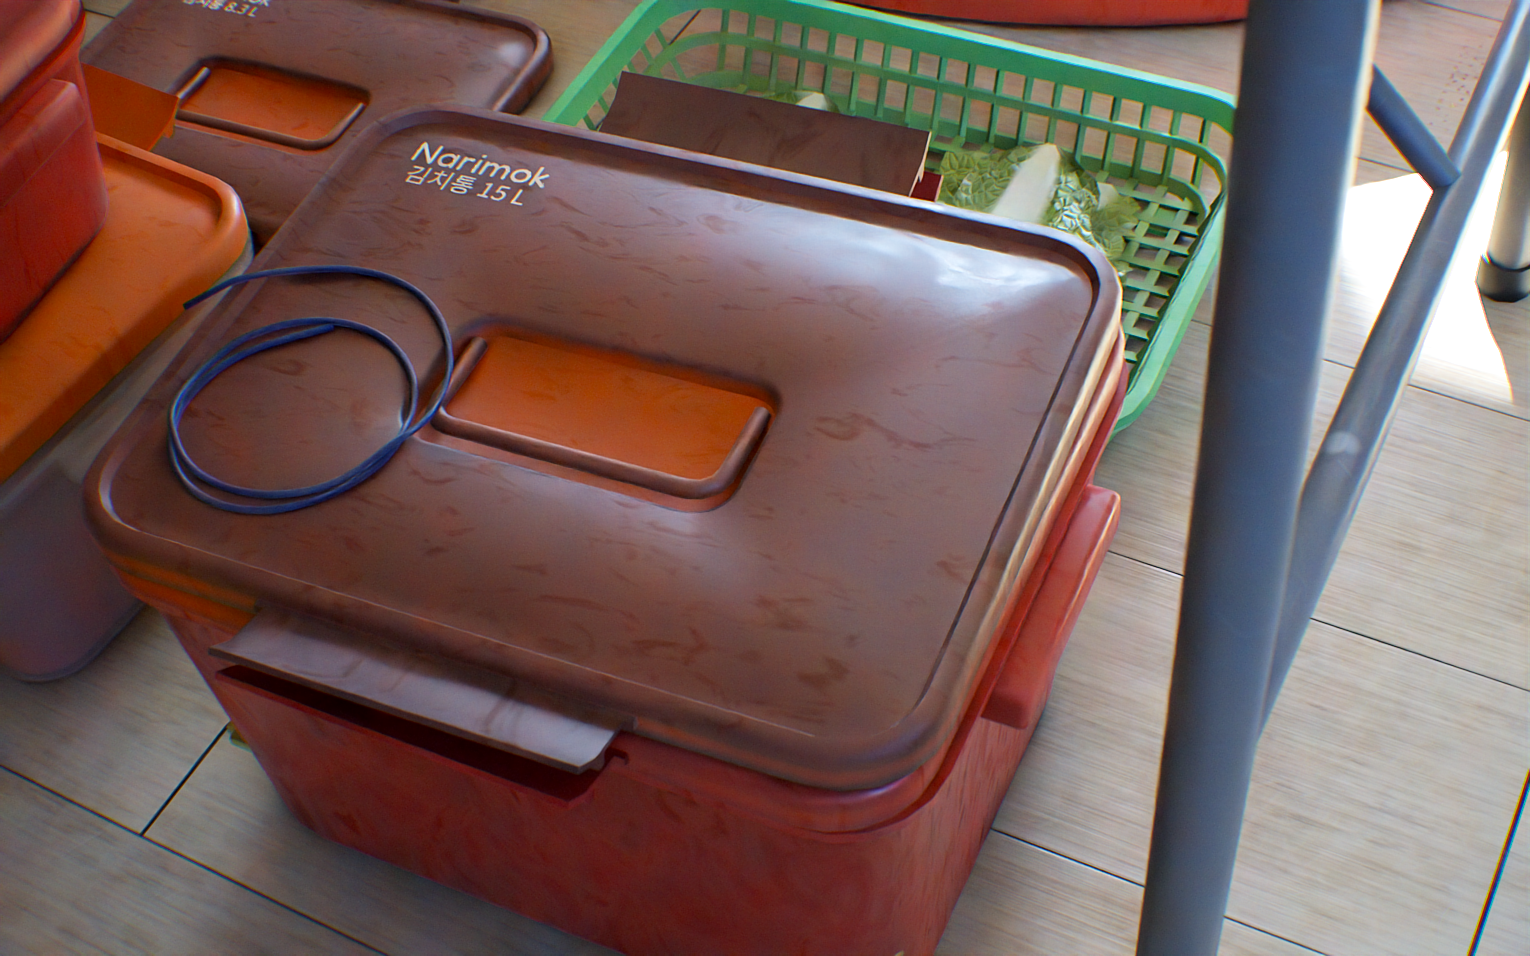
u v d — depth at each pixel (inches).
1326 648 40.58
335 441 32.64
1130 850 37.85
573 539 30.93
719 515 31.05
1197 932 26.34
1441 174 31.23
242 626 31.89
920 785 28.98
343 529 31.38
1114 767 39.10
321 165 51.68
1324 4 15.94
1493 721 39.11
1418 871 37.06
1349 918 36.54
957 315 33.57
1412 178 49.78
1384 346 29.04
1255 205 17.65
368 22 55.72
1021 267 34.23
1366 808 38.05
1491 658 40.11
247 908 38.29
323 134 53.30
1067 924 36.92
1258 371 18.95
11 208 37.67
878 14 51.34
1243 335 18.74
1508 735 38.87
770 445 31.93
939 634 29.37
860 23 51.43
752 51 53.18
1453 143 32.27
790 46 52.63
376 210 36.38
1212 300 47.38
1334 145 17.03
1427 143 31.10
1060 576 32.10
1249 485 20.07
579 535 30.97
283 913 38.17
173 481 32.31
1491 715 39.21
